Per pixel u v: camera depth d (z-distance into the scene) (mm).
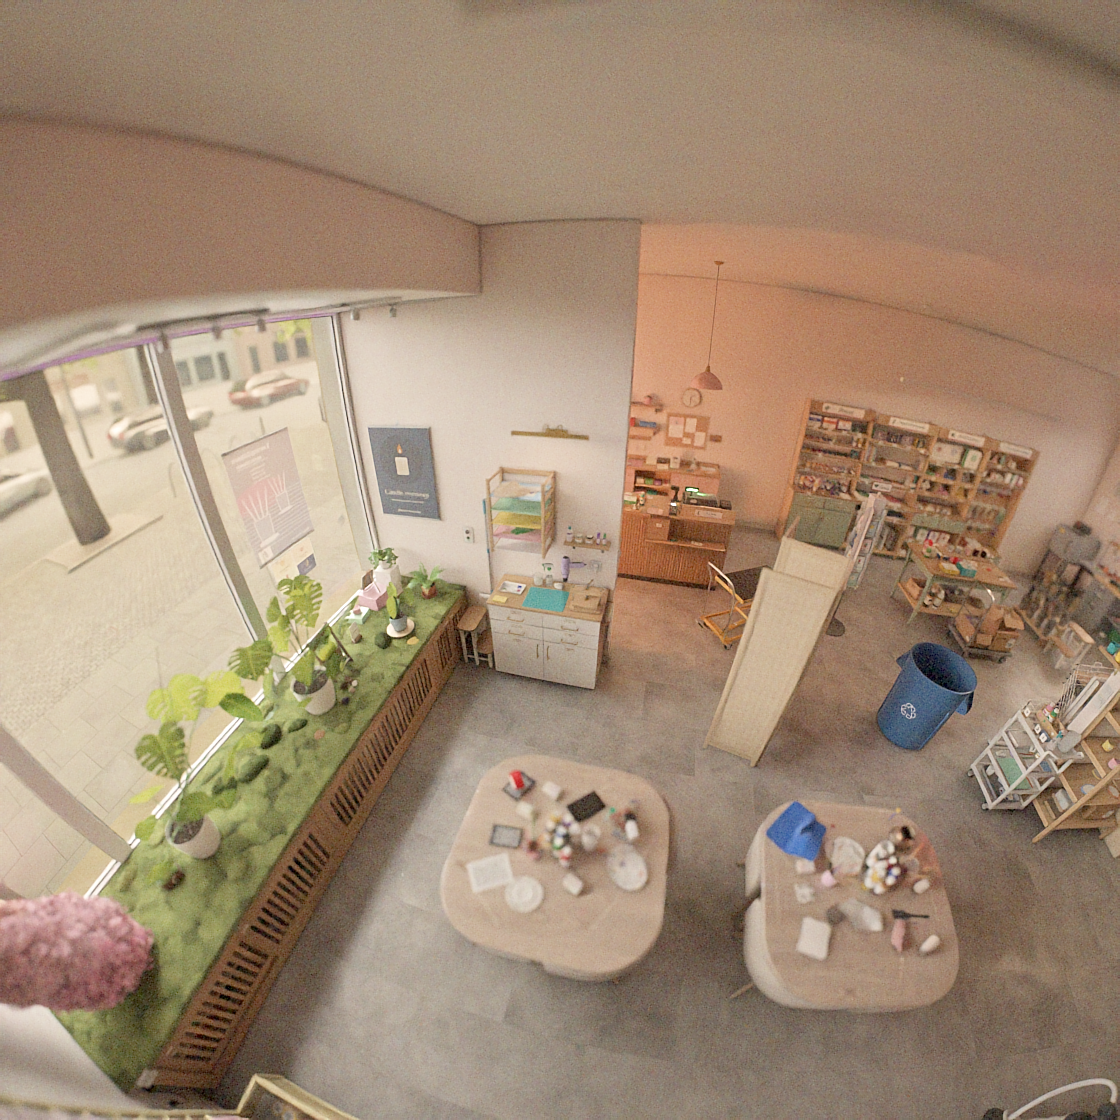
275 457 2625
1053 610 3973
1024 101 392
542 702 3677
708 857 2505
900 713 3037
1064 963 1391
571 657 3575
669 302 5196
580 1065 1527
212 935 1425
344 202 1311
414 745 3254
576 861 1873
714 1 378
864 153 870
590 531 3402
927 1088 1139
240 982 1602
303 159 1026
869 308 4514
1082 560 4386
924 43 337
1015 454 4562
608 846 1938
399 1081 1403
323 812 2226
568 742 3329
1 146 319
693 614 4724
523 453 3186
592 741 3337
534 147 1164
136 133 560
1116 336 1752
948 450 4988
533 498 3055
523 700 3693
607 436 2968
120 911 1192
